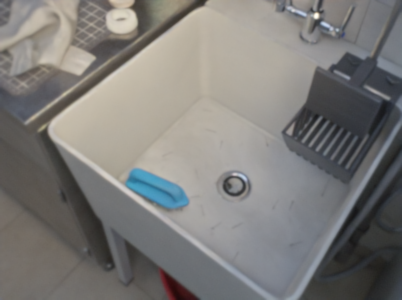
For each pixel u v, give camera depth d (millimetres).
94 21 1015
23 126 844
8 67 910
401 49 999
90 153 994
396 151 1203
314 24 1002
